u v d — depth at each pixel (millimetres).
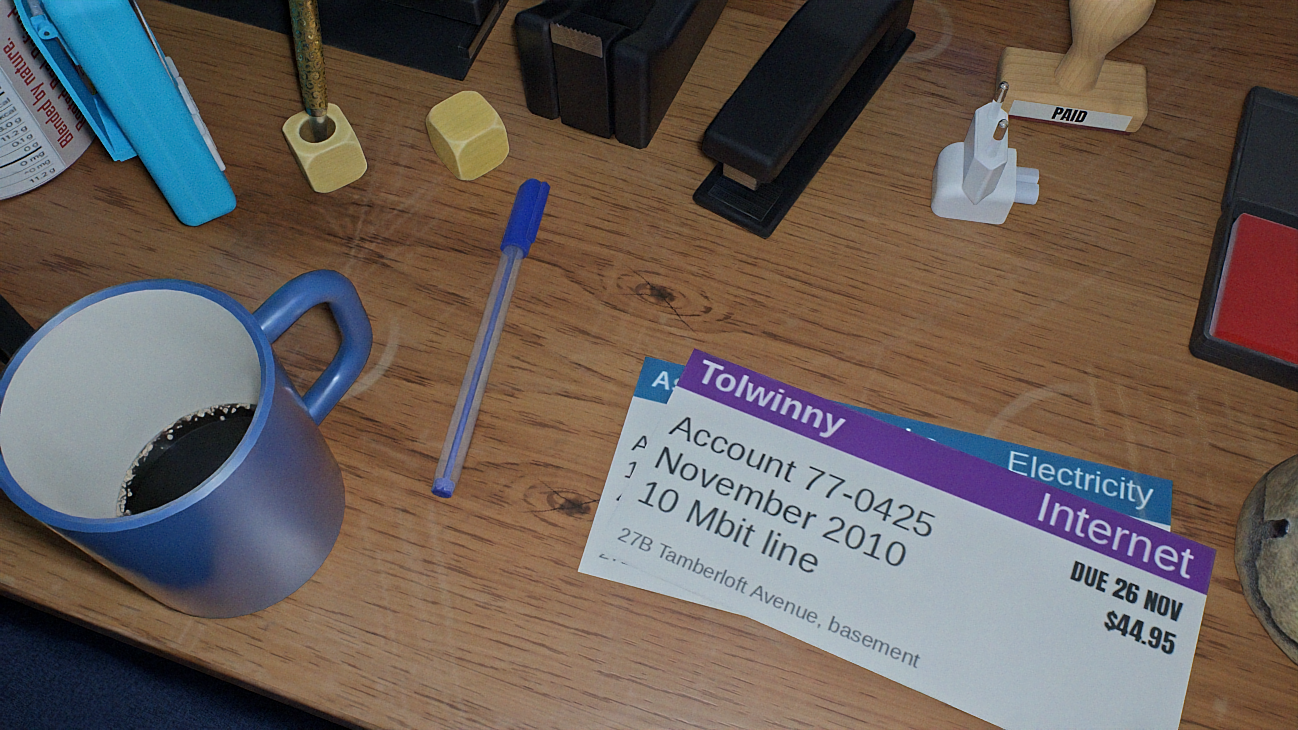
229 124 490
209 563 333
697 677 371
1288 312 421
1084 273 447
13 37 420
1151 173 471
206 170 433
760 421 414
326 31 514
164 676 666
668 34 454
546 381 426
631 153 480
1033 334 434
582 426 417
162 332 355
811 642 374
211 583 346
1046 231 458
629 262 452
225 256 456
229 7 522
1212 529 394
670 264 452
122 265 455
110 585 389
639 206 466
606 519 398
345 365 395
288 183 474
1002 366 427
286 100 497
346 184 472
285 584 374
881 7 453
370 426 418
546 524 398
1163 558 387
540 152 481
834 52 438
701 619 381
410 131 487
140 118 398
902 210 464
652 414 418
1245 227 440
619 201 467
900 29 493
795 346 432
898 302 442
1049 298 442
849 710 365
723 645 376
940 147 480
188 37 516
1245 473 404
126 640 392
